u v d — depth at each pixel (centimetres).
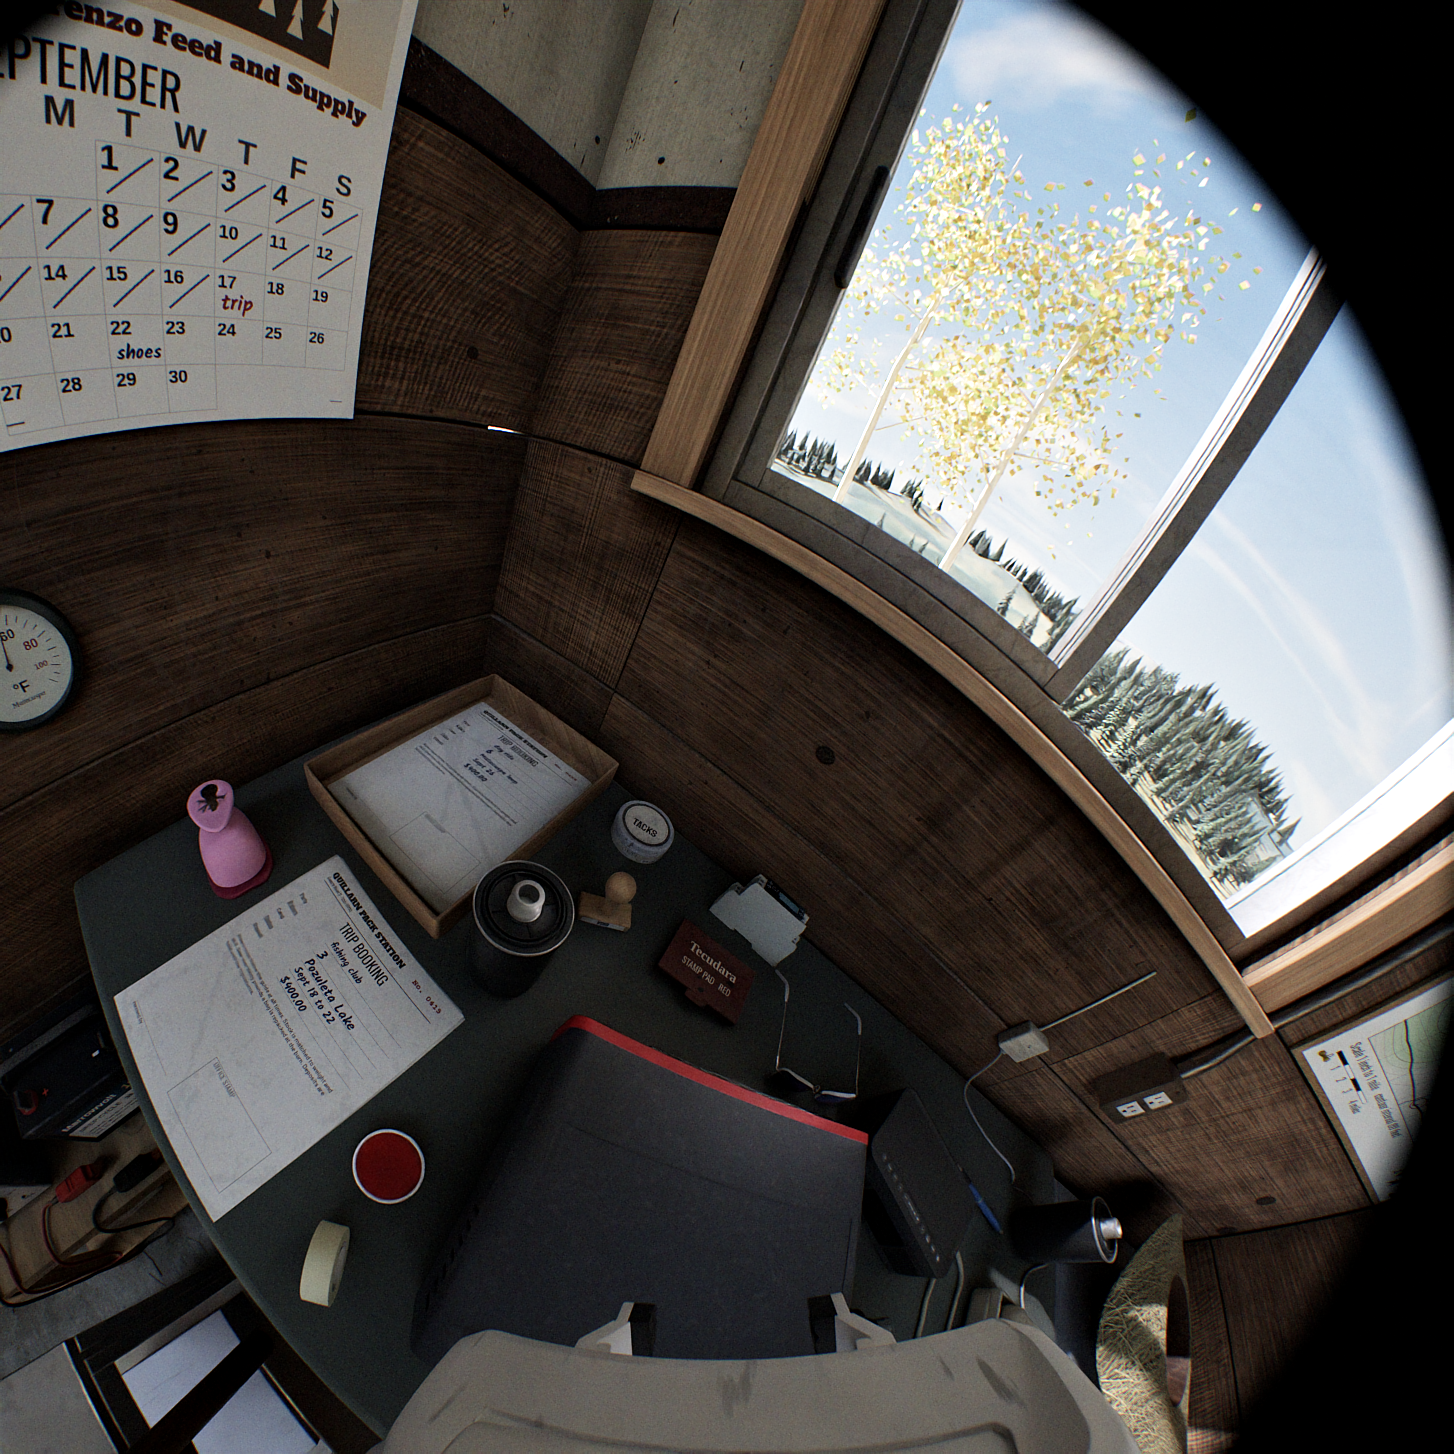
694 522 40.3
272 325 17.7
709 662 47.3
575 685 62.1
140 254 8.3
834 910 49.3
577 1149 21.3
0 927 21.5
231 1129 21.2
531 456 47.7
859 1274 22.0
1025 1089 34.8
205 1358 22.0
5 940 22.3
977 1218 25.2
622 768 63.4
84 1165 24.9
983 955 35.9
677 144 16.3
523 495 51.6
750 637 42.7
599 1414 5.2
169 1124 19.3
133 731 29.1
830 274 19.8
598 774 60.0
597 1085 24.4
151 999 24.5
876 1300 20.0
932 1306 18.7
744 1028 40.0
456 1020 33.8
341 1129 24.7
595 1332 9.3
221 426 20.8
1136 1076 21.0
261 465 25.7
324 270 16.9
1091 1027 26.6
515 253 25.2
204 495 23.4
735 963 43.7
